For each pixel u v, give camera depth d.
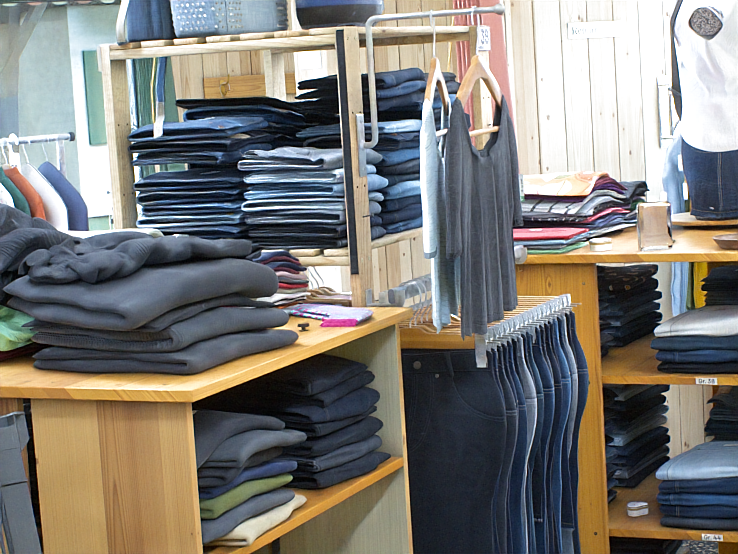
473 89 4.071
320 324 3.220
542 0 6.135
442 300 3.303
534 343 3.742
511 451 3.517
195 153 3.603
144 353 2.835
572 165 6.261
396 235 3.693
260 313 2.971
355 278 3.462
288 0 8.115
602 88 6.326
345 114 3.422
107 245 2.956
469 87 3.260
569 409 3.864
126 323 2.752
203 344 2.834
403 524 3.463
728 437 4.571
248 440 2.869
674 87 4.691
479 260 3.279
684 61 4.551
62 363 2.897
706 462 4.244
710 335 4.134
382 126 3.683
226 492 2.869
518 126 6.101
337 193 3.479
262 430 3.033
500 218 3.464
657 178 6.516
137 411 2.732
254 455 2.928
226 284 2.863
